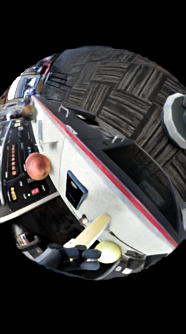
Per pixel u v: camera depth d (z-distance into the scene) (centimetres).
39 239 13.2
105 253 12.1
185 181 48.0
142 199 15.3
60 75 130.7
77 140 17.6
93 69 72.6
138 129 75.7
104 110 94.9
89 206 17.9
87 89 98.1
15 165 29.9
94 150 21.0
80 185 15.8
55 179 32.3
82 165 14.5
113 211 12.5
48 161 27.0
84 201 18.8
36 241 11.7
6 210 13.2
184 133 29.9
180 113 26.4
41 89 256.8
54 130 19.5
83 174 15.1
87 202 17.8
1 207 11.6
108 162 19.9
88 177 14.3
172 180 61.0
